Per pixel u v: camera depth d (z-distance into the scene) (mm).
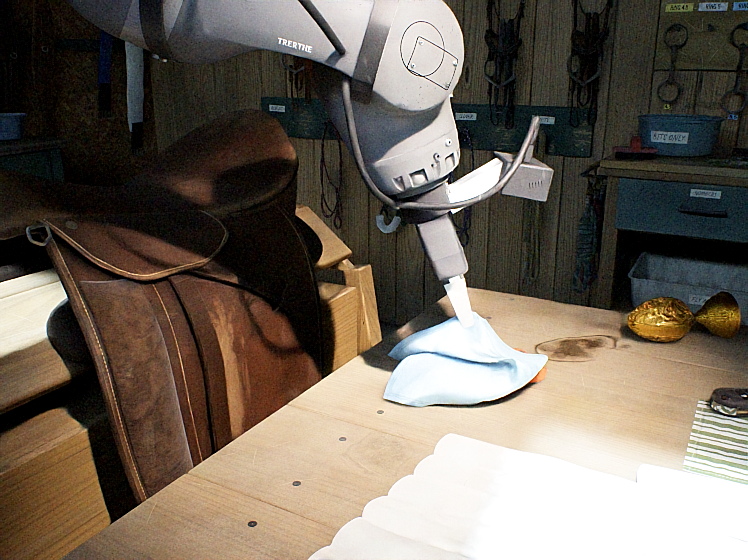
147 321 721
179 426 748
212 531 537
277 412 716
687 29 2253
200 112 3376
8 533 671
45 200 745
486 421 698
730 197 1885
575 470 592
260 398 882
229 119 1082
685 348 871
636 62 2370
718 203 1904
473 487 576
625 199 2021
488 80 2549
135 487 717
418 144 635
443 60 586
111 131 3325
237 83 3224
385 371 809
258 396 878
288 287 927
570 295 2699
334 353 1150
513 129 2617
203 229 856
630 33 2356
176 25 543
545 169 668
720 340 896
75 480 731
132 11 531
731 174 1868
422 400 720
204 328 782
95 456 749
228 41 554
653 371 808
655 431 679
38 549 704
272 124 1044
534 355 773
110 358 686
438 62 583
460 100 2716
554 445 655
